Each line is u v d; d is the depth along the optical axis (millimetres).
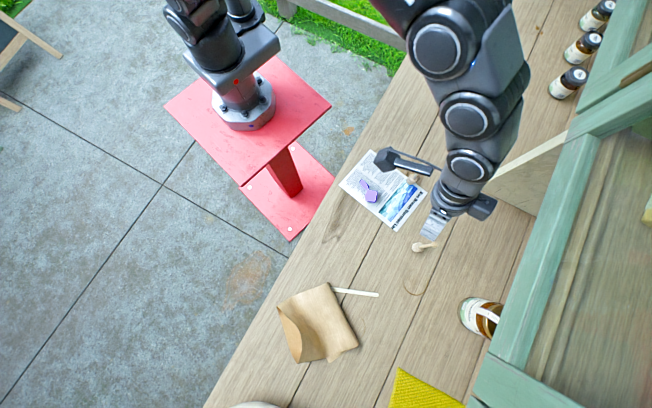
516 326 264
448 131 208
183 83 1682
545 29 726
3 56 1513
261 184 1499
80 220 1467
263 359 530
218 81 518
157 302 1359
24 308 1356
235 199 1491
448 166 243
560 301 263
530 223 595
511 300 289
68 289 1377
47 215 1475
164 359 1294
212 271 1395
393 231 592
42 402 1252
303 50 1739
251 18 545
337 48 1732
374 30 1492
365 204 607
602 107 307
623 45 341
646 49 287
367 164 631
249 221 1460
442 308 552
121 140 1586
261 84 675
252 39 542
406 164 316
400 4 152
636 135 319
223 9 452
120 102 1650
